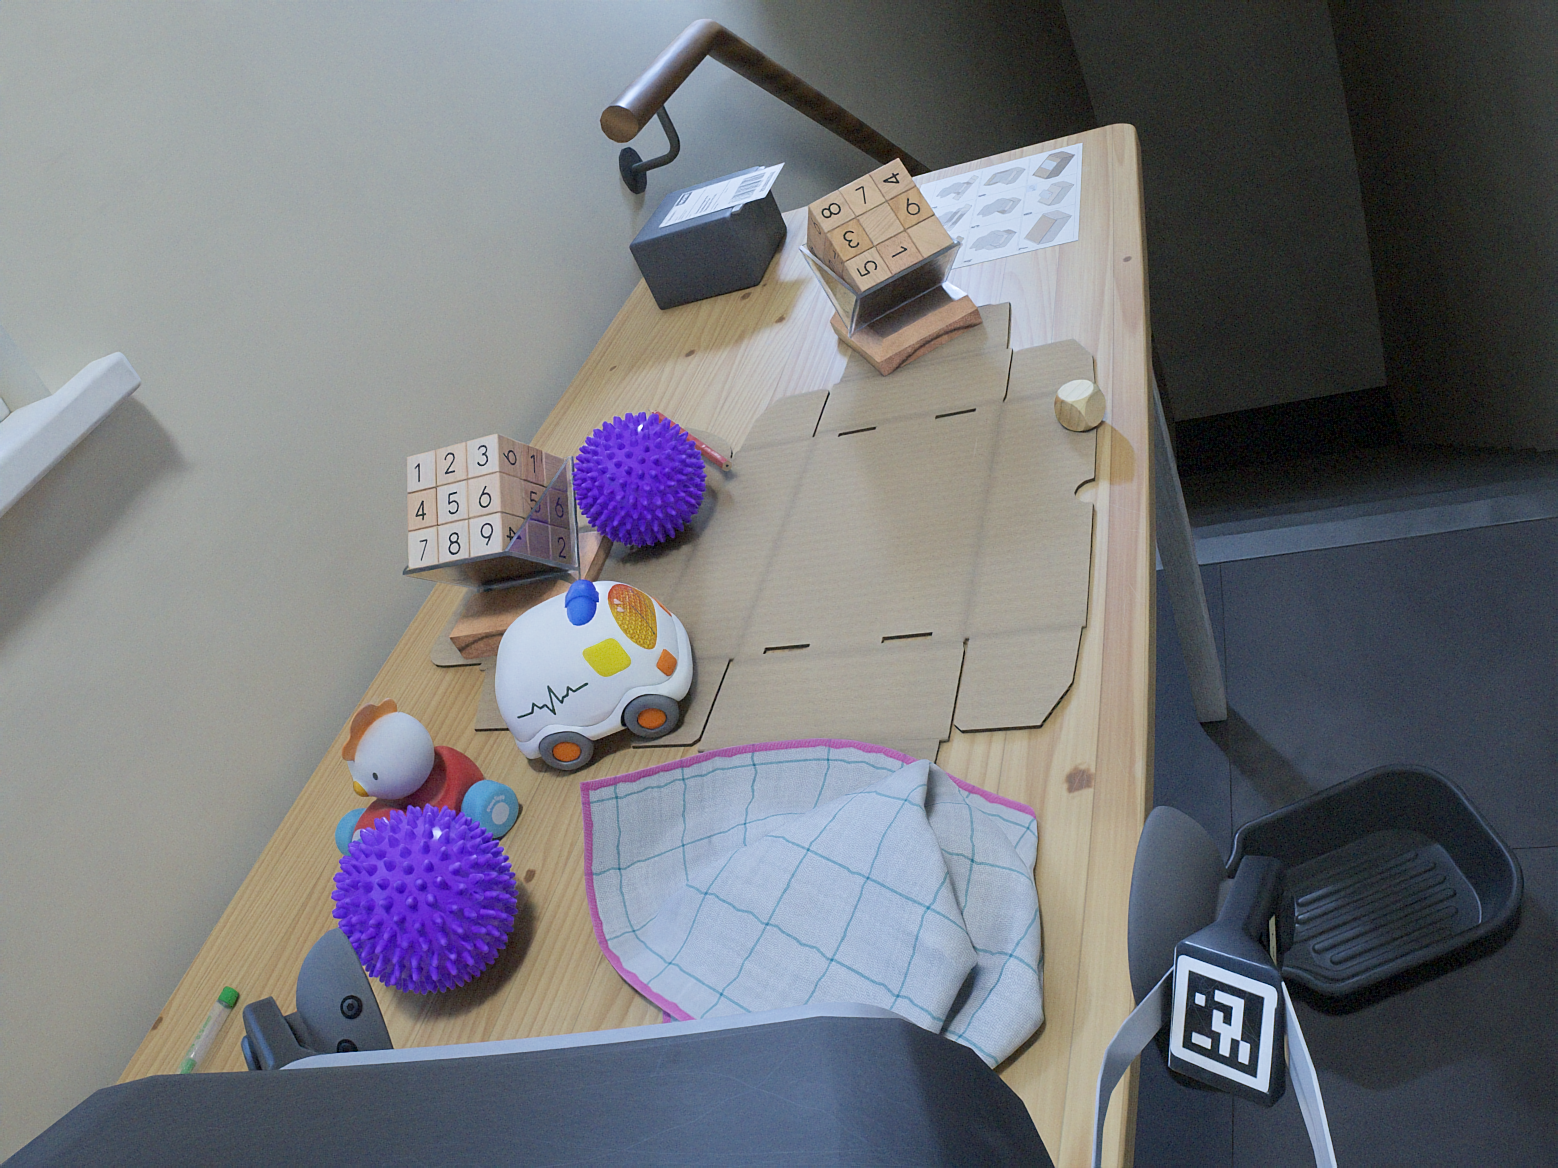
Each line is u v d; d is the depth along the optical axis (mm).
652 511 723
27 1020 542
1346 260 5684
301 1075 51
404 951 483
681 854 530
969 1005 398
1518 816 1048
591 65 1235
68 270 647
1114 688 503
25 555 596
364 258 878
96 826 604
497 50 1081
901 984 405
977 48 3194
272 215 800
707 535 750
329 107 867
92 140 672
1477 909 996
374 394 866
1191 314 6191
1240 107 5415
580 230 1161
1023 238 905
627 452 715
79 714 608
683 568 731
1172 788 1286
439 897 487
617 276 1211
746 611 666
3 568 583
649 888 523
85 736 609
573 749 608
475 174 1021
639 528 732
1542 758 1083
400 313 906
